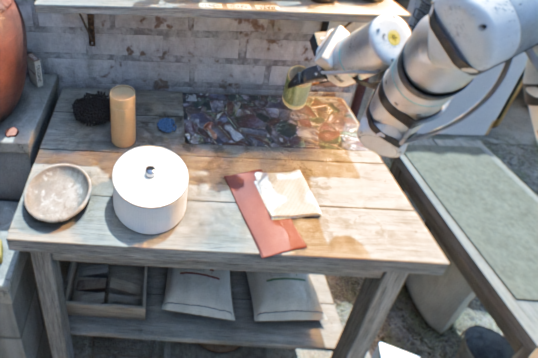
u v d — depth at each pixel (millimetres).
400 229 989
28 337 1255
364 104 2963
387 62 790
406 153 1622
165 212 948
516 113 2874
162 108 1407
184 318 1361
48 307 1163
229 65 1458
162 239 966
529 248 1264
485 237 1294
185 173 1022
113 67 1491
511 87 2485
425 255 929
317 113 1383
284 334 1317
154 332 1322
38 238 966
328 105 1422
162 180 1002
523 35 443
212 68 1468
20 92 1263
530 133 2690
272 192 1080
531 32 442
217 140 1264
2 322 1146
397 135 763
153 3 1116
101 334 1325
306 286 1355
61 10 1117
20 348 1210
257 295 1359
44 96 1389
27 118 1286
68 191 1081
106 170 1157
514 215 1368
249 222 1002
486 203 1410
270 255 926
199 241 961
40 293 1132
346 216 1021
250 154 1214
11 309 1111
